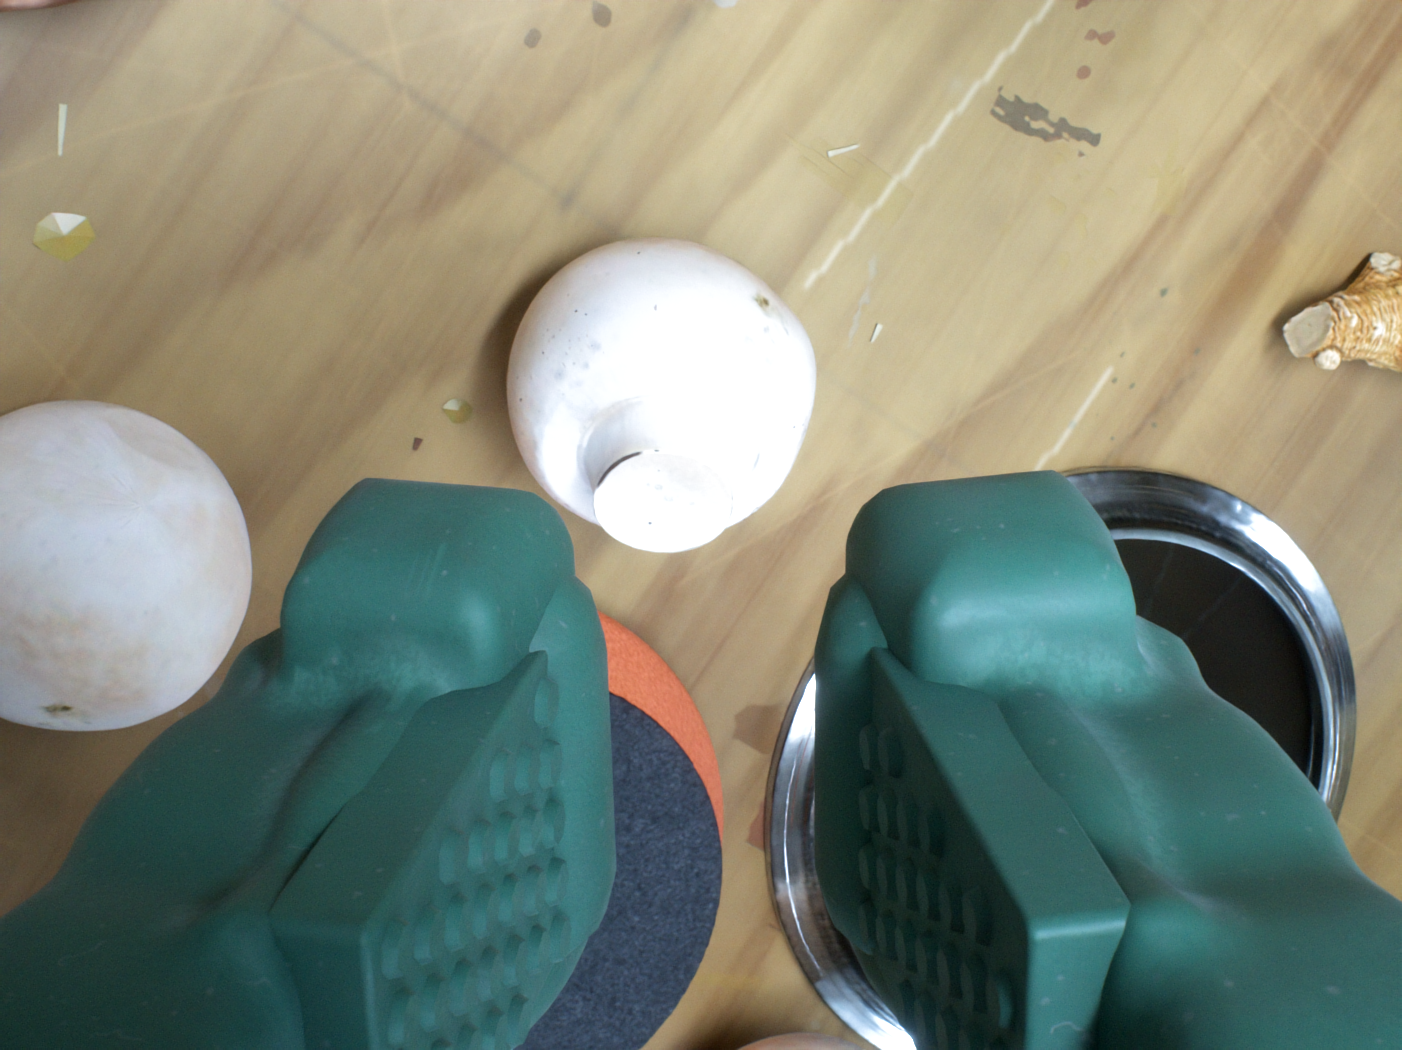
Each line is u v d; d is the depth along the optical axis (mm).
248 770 126
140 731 350
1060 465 394
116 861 120
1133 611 133
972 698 130
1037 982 110
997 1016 114
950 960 122
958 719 127
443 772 123
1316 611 417
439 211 343
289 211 335
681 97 351
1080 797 120
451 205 343
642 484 321
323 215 337
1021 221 378
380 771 123
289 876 115
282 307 339
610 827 146
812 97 359
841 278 369
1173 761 125
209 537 306
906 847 132
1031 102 372
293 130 332
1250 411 405
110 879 118
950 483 138
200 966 109
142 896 116
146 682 302
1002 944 114
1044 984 110
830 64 358
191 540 303
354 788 122
